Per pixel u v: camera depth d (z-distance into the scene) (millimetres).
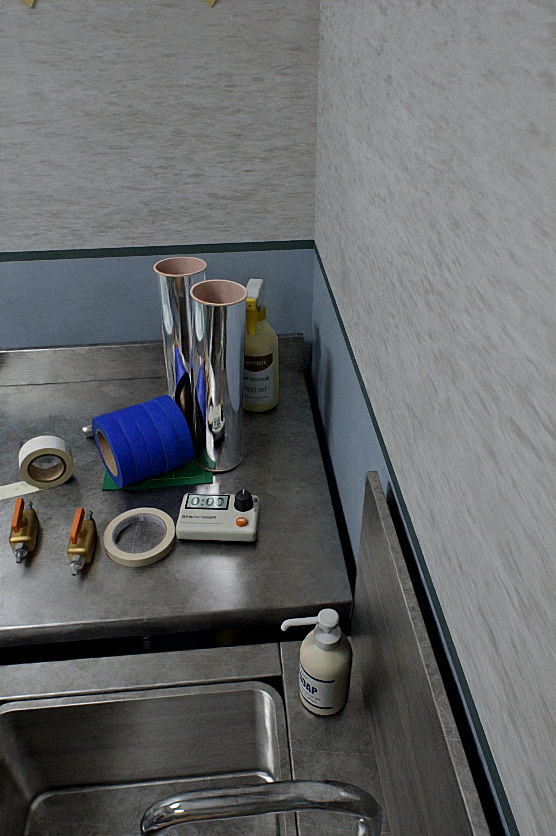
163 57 1001
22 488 1055
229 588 891
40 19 957
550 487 339
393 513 698
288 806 470
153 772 930
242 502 958
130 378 1312
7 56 981
